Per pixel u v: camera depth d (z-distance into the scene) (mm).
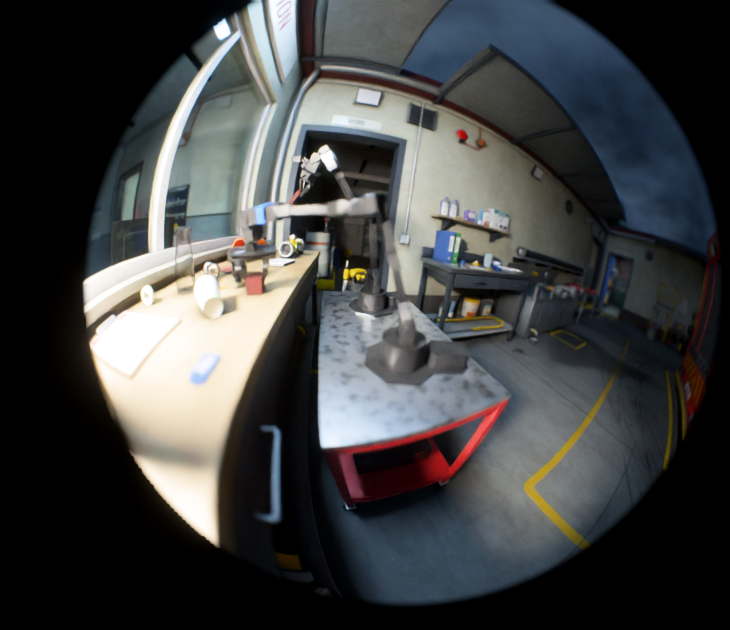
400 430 305
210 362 181
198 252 599
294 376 880
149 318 164
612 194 1967
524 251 2385
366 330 679
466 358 499
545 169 2488
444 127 1788
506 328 2155
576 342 2249
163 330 170
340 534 286
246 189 1028
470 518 396
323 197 6469
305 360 1168
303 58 747
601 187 2014
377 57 917
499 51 604
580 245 3554
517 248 2510
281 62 528
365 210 376
